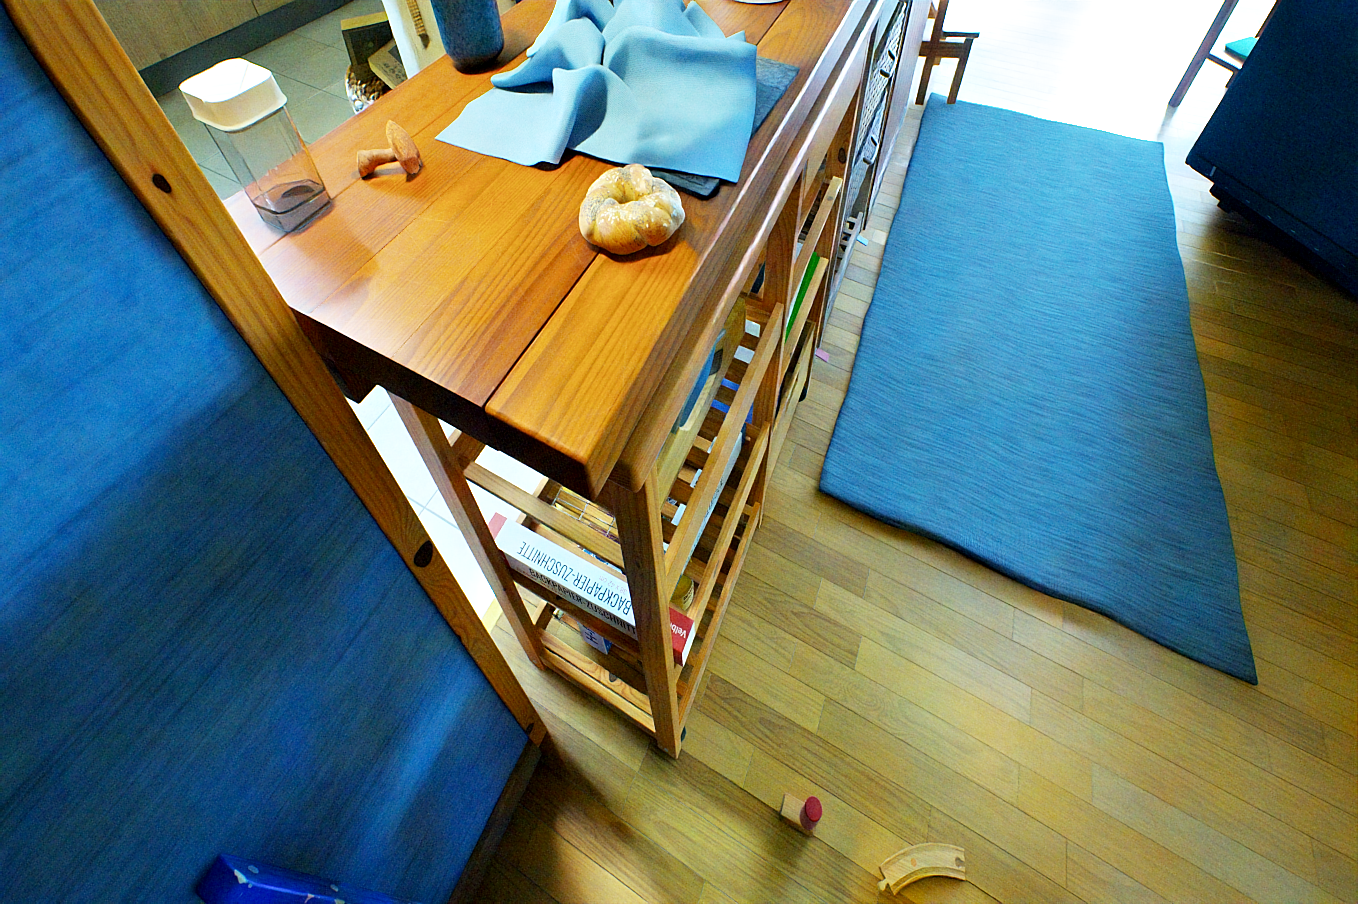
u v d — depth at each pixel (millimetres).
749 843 984
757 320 892
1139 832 1000
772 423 1064
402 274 440
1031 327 1685
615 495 507
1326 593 1245
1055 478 1393
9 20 259
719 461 731
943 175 2132
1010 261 1856
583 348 397
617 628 843
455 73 629
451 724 761
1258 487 1391
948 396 1535
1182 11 2989
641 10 602
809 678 1137
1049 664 1154
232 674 445
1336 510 1358
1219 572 1256
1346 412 1521
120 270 320
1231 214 2009
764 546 1295
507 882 953
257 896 447
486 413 371
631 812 1009
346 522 507
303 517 465
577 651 1087
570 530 688
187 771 434
